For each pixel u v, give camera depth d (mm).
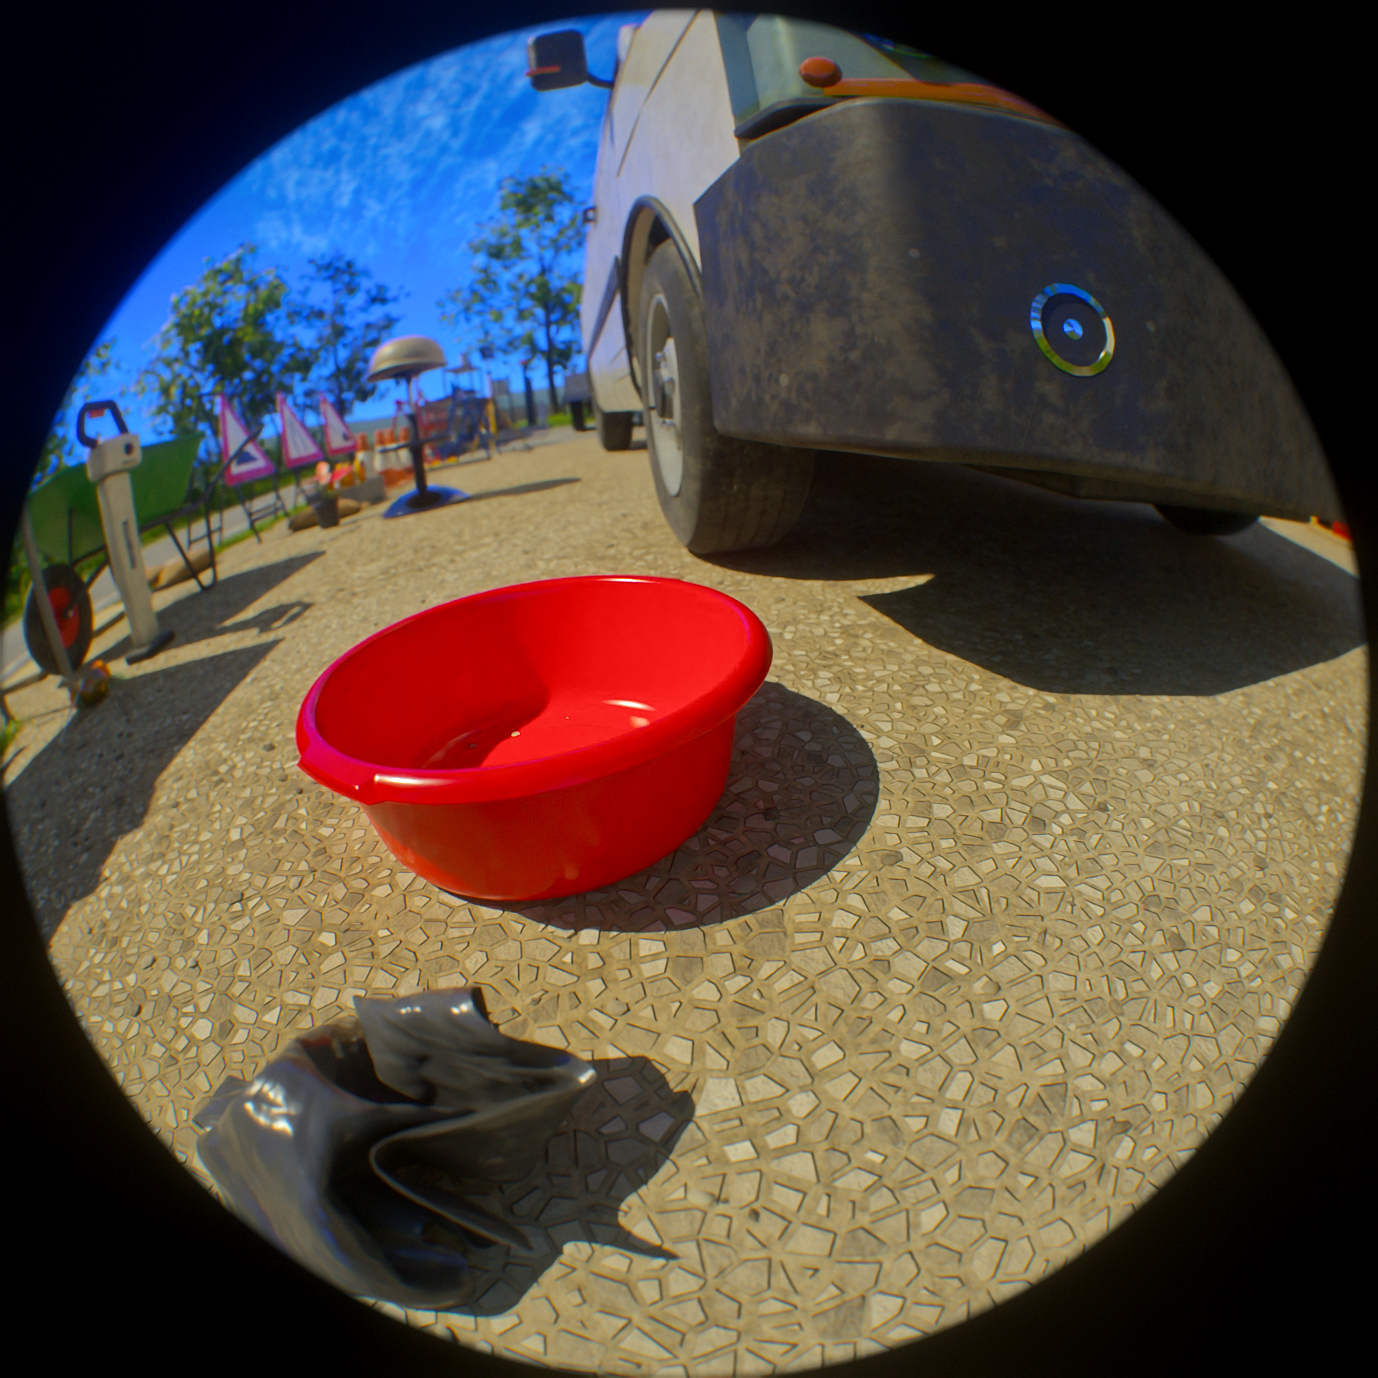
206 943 363
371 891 435
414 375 2287
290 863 463
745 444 899
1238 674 619
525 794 324
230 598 1543
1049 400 420
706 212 615
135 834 488
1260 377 369
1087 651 723
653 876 445
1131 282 339
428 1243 159
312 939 383
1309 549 1486
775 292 525
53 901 361
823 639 812
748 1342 143
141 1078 226
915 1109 253
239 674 913
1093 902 355
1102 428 417
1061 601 901
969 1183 203
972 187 339
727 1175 234
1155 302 340
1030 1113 230
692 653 605
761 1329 149
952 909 381
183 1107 220
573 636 669
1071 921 346
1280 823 358
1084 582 992
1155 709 571
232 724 730
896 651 762
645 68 610
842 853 448
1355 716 462
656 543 1373
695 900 420
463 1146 197
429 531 1924
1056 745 538
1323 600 907
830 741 589
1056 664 695
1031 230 346
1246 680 601
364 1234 144
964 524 1428
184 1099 227
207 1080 248
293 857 471
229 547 2990
